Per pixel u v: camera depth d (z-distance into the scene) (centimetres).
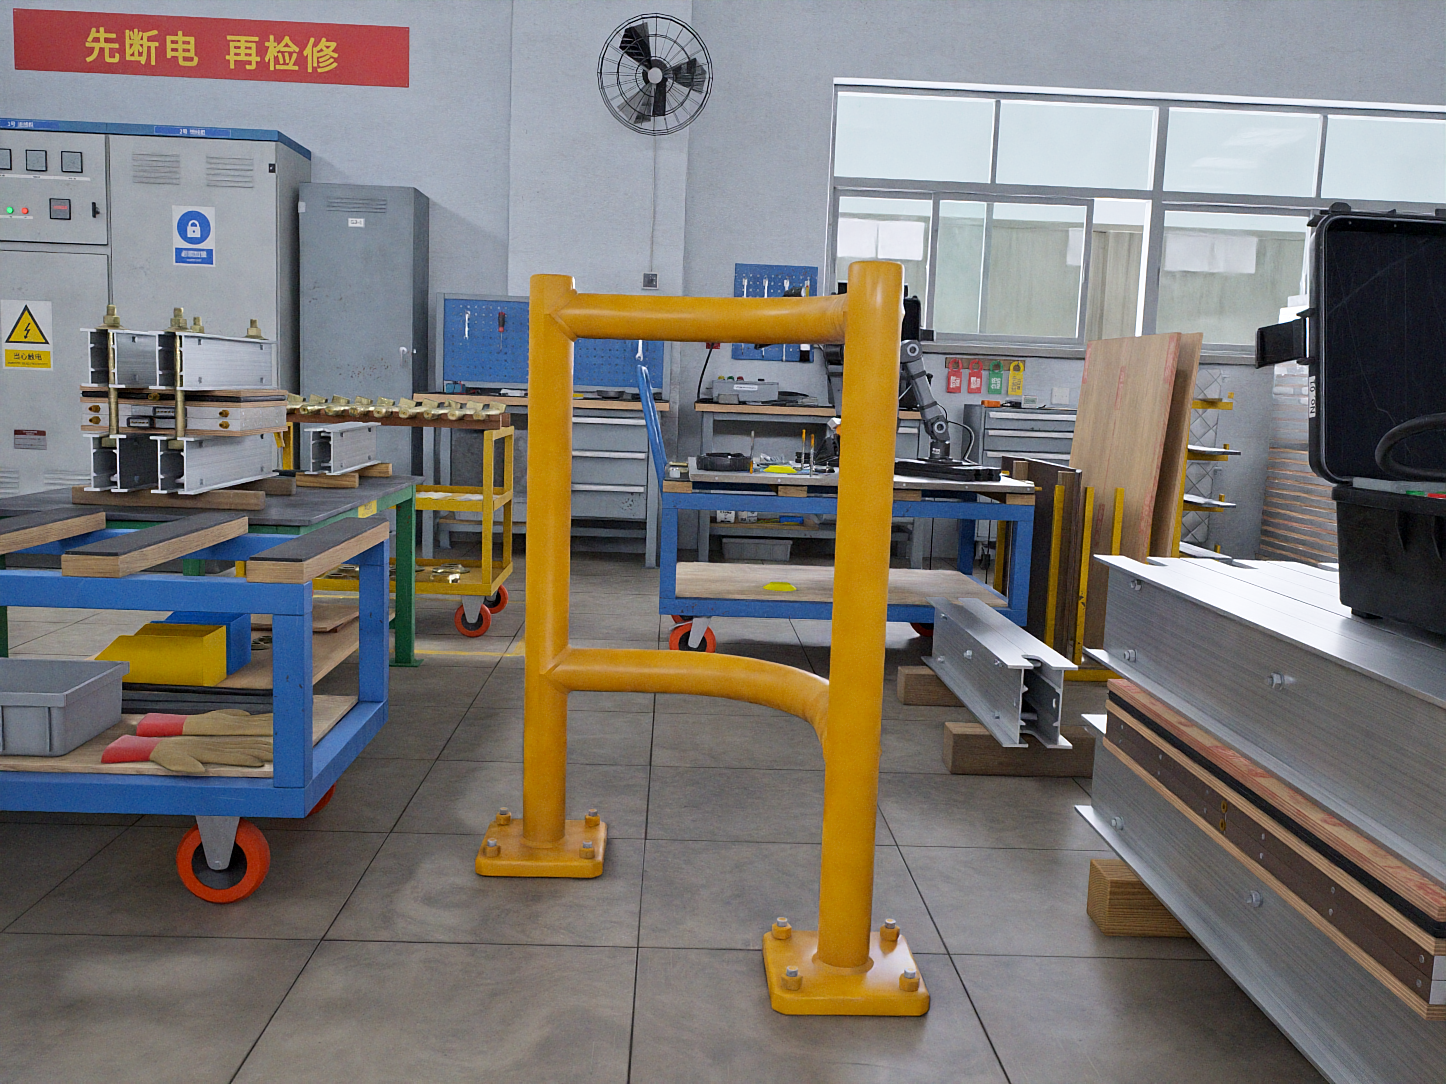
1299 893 159.2
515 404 619.3
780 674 231.1
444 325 669.3
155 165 624.5
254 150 625.4
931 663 387.4
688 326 231.4
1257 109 708.7
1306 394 642.7
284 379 648.9
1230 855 192.7
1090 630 446.0
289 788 209.9
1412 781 146.5
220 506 289.4
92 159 623.6
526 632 240.5
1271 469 679.4
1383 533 178.3
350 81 677.8
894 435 187.4
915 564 664.3
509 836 248.5
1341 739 162.2
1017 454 661.5
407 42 676.1
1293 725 174.7
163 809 209.6
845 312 186.3
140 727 230.9
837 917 195.5
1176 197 713.3
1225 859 194.4
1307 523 637.8
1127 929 220.9
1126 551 420.3
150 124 622.5
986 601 418.1
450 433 670.7
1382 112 711.0
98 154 623.4
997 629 343.0
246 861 218.8
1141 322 722.1
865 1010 189.3
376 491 346.4
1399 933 137.4
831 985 192.1
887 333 183.6
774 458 438.4
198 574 399.1
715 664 239.0
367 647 264.8
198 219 628.7
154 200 627.0
